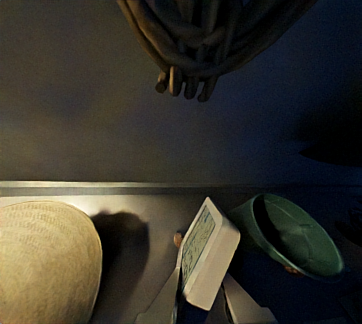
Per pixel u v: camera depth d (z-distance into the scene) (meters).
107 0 0.065
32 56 0.081
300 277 0.240
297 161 0.268
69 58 0.084
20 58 0.082
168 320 0.077
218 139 0.176
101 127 0.138
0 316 0.102
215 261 0.107
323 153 0.141
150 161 0.212
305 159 0.263
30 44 0.077
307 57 0.096
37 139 0.145
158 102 0.118
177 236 0.246
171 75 0.059
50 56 0.082
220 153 0.210
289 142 0.200
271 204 0.286
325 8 0.075
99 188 0.263
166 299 0.094
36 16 0.067
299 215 0.251
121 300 0.180
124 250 0.228
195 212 0.325
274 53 0.092
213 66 0.056
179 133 0.158
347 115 0.157
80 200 0.286
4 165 0.184
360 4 0.074
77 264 0.145
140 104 0.118
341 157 0.139
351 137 0.117
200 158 0.219
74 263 0.143
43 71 0.089
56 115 0.120
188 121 0.142
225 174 0.297
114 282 0.193
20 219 0.153
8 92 0.099
